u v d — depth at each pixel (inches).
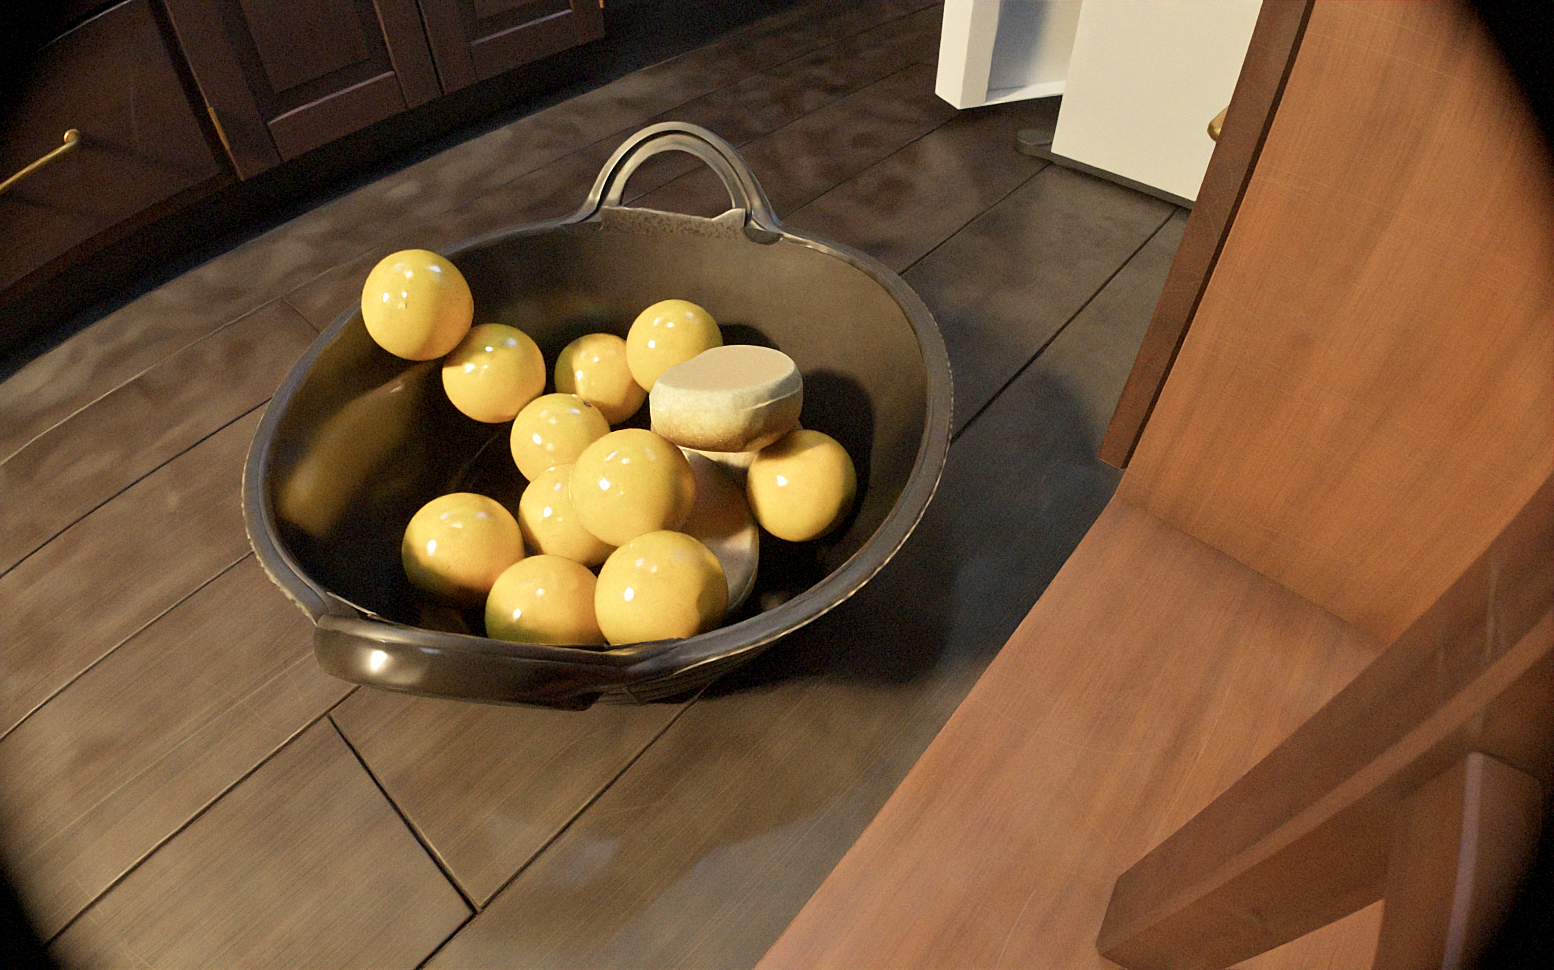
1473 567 5.12
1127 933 9.99
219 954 14.08
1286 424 13.45
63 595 20.46
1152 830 12.28
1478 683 4.48
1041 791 12.85
